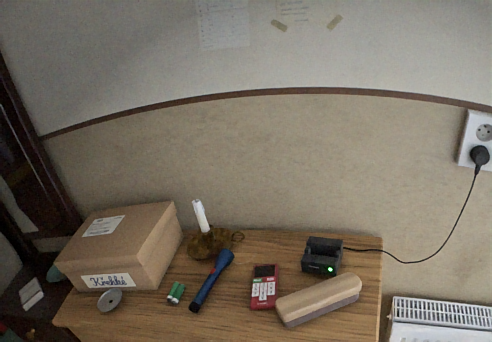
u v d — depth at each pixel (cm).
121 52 40.2
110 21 34.2
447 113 50.9
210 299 64.4
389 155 60.3
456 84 45.8
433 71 44.5
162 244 66.2
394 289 94.1
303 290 60.0
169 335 59.4
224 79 47.9
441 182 63.9
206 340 58.9
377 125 55.0
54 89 43.4
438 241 77.6
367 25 39.0
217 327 60.4
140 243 58.3
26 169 56.4
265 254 72.1
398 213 72.3
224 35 40.3
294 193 70.2
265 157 62.7
